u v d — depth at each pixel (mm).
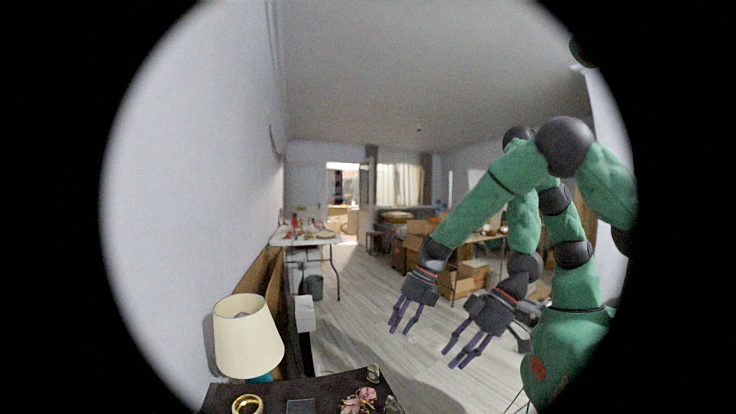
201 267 523
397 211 4801
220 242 702
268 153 1889
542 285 1976
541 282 2123
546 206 431
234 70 706
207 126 554
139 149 256
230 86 700
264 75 1318
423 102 2561
